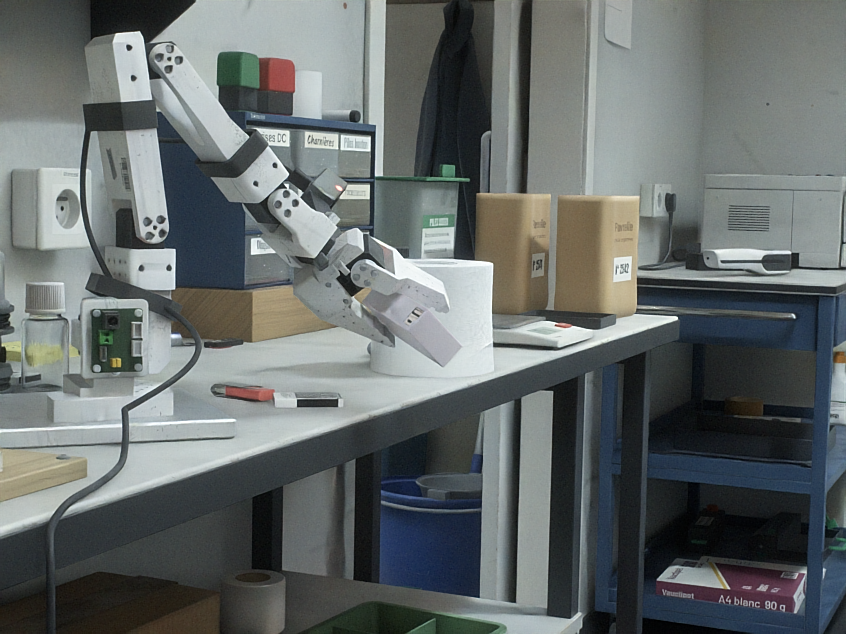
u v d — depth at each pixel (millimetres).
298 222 1072
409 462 4315
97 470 870
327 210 1147
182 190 1583
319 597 1774
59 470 824
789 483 3093
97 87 1018
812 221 3534
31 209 1432
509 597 3294
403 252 1887
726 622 3170
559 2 3108
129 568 1665
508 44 3106
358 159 1847
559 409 1693
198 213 1577
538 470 3208
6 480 783
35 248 1436
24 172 1432
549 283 3164
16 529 736
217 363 1379
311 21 1986
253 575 1661
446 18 4249
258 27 1859
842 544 3857
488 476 3200
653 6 3570
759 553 3708
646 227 3628
